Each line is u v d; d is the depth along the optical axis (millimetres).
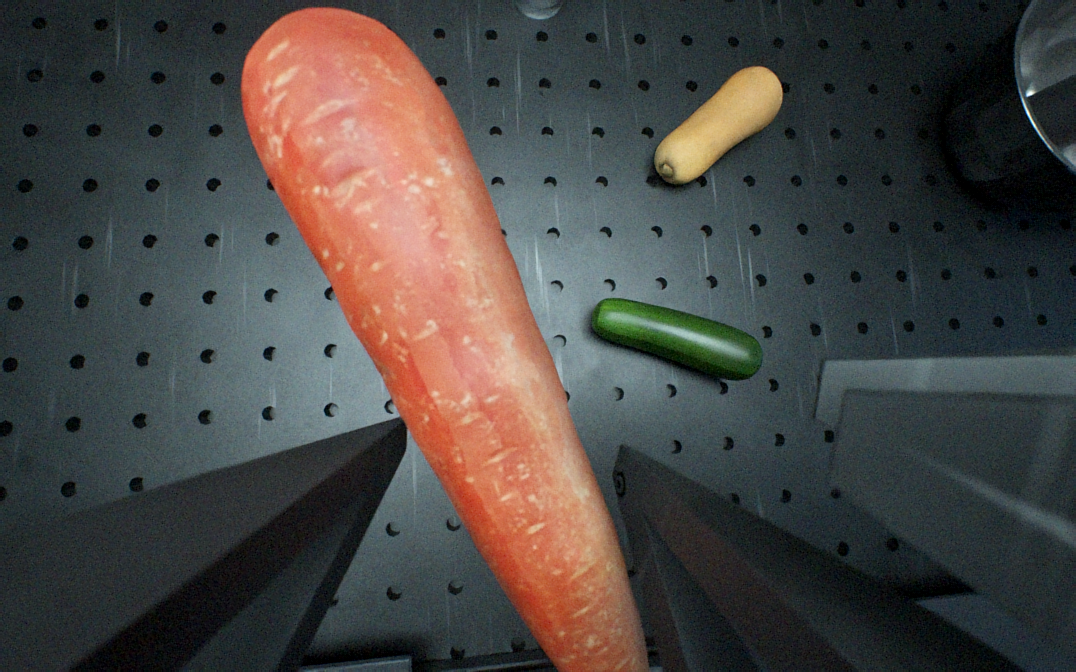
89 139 366
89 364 346
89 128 369
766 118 380
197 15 388
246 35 390
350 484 71
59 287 350
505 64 410
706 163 376
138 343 351
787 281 411
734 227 412
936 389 61
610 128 412
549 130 411
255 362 358
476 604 351
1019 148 366
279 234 372
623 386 384
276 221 373
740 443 388
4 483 330
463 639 347
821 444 395
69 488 340
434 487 359
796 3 449
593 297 391
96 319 350
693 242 406
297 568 68
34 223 354
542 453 76
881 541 389
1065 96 378
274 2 396
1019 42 353
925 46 457
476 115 401
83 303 359
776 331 404
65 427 339
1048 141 344
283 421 354
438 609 348
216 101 380
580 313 388
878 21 455
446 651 345
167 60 380
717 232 410
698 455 383
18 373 340
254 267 366
